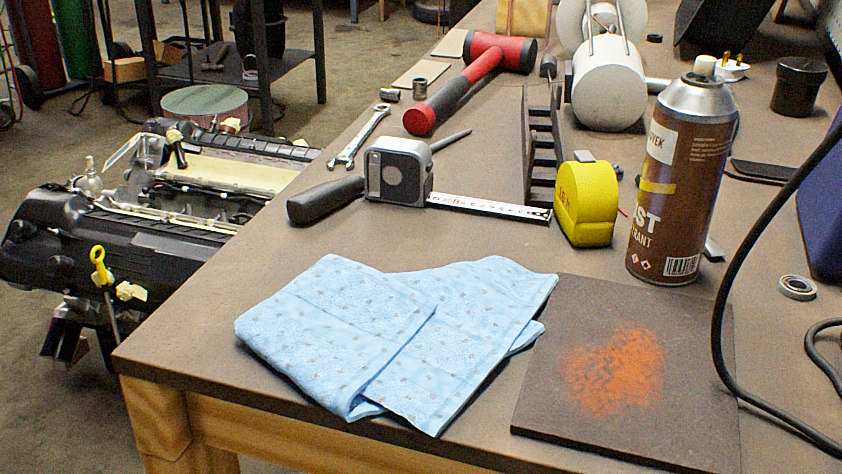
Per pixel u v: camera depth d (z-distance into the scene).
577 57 0.992
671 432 0.500
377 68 4.079
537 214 0.755
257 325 0.571
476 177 0.841
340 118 3.458
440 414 0.511
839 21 1.124
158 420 0.595
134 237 1.522
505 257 0.699
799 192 0.773
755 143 0.938
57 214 1.569
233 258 0.690
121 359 0.570
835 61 1.212
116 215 1.591
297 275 0.668
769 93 1.098
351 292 0.600
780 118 1.013
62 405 1.838
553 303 0.624
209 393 0.557
